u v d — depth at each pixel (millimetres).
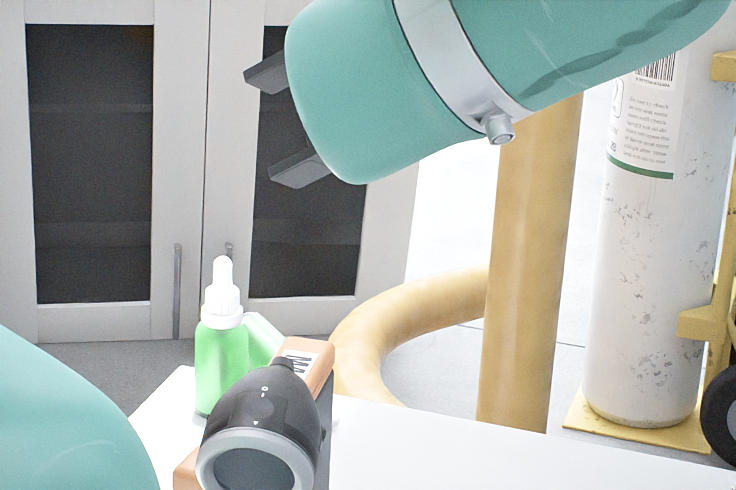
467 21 560
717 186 2711
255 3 2702
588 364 2887
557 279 1767
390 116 590
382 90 588
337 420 1032
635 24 550
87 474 445
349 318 2288
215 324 1016
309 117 603
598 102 4642
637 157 2685
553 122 1686
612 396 2848
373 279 3097
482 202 3869
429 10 565
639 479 995
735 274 2896
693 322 2736
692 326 2739
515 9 553
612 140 2730
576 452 1022
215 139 2853
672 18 552
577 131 1712
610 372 2837
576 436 2838
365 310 2307
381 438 1027
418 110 585
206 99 2858
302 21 615
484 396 1826
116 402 2879
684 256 2730
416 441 1025
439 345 3145
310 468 658
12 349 484
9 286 2983
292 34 616
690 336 2746
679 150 2656
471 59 565
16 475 440
